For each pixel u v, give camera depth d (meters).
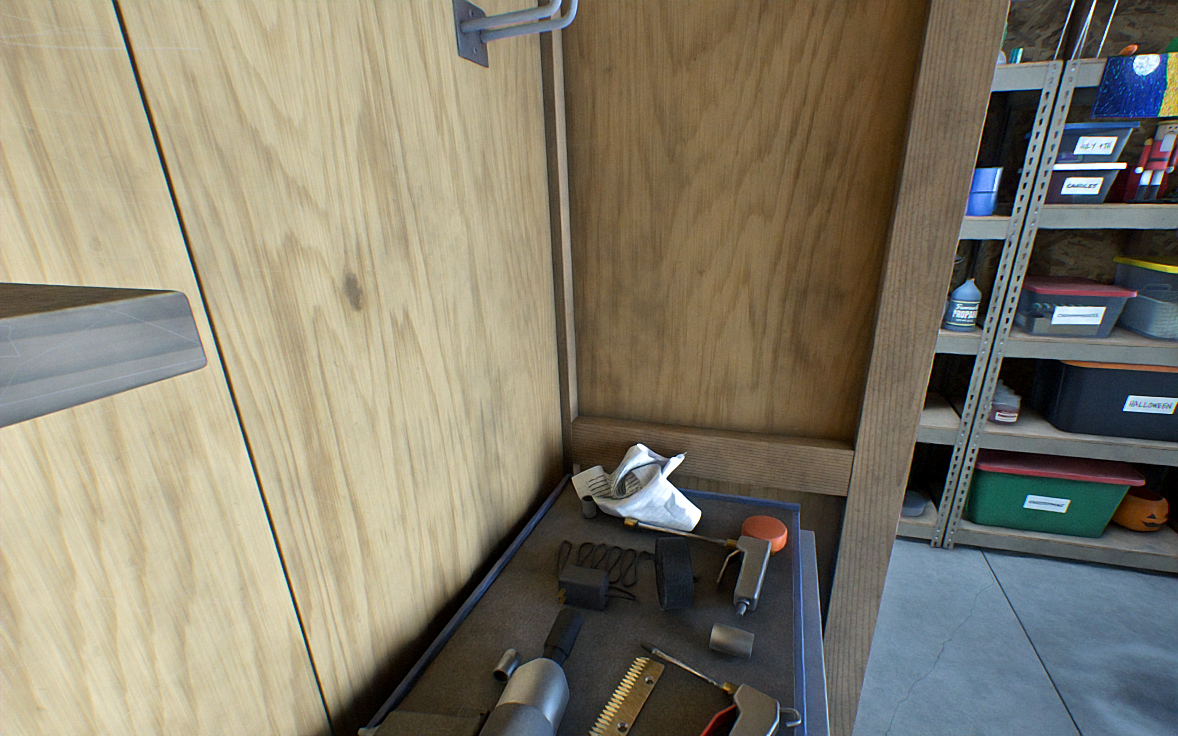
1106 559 2.228
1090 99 2.062
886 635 1.928
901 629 1.954
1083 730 1.581
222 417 0.397
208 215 0.374
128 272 0.331
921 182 0.756
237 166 0.390
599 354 1.027
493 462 0.805
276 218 0.424
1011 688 1.717
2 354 0.097
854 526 0.971
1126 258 2.103
